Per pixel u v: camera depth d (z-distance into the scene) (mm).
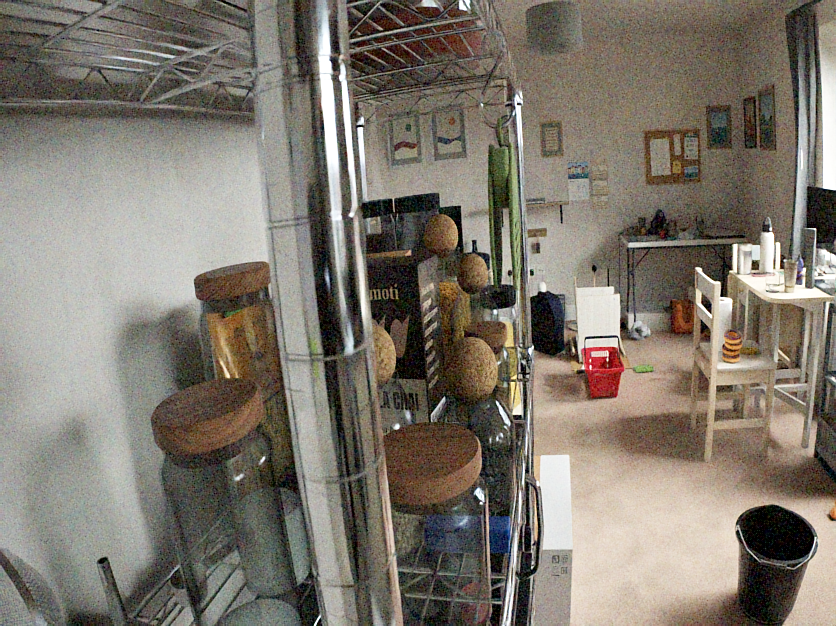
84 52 353
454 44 655
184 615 530
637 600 1852
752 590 1583
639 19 4135
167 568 511
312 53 107
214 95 571
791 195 3590
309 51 107
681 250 5004
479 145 5319
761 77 3965
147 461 496
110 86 410
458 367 518
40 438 365
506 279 5527
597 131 4995
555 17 2764
